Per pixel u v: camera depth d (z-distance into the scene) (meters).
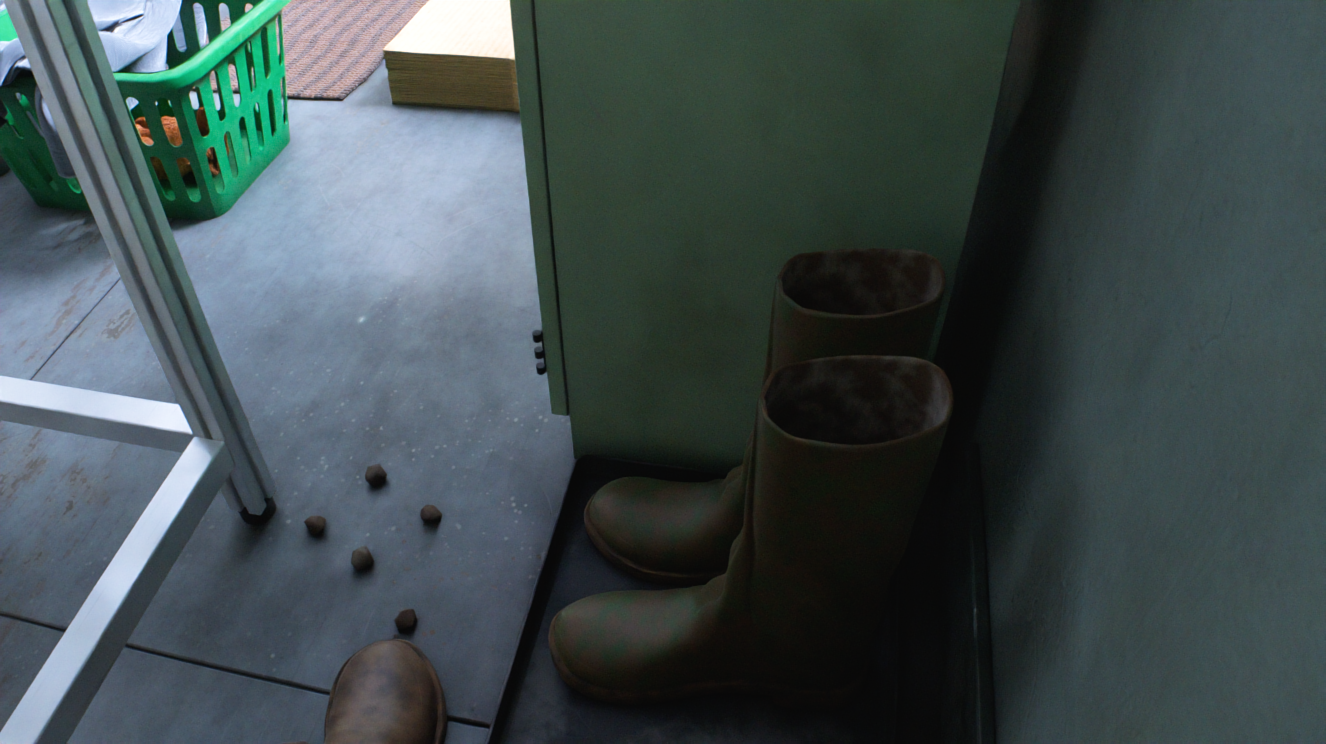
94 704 0.840
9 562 0.956
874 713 0.846
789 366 0.659
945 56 0.686
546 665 0.882
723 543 0.911
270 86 1.484
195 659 0.881
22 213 1.456
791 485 0.639
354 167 1.535
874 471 0.610
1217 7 0.442
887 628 0.909
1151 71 0.533
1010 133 0.930
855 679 0.832
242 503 0.988
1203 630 0.388
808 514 0.653
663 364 0.951
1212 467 0.403
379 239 1.386
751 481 0.686
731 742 0.827
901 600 0.940
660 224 0.837
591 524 0.971
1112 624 0.498
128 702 0.844
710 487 0.936
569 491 1.011
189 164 1.454
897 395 0.668
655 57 0.730
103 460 1.066
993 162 1.006
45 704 0.694
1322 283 0.327
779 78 0.724
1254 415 0.369
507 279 1.315
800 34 0.696
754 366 0.932
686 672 0.833
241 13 1.500
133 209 0.724
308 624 0.914
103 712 0.835
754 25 0.698
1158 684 0.425
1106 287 0.584
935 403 0.643
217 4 1.497
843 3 0.674
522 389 1.158
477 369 1.183
